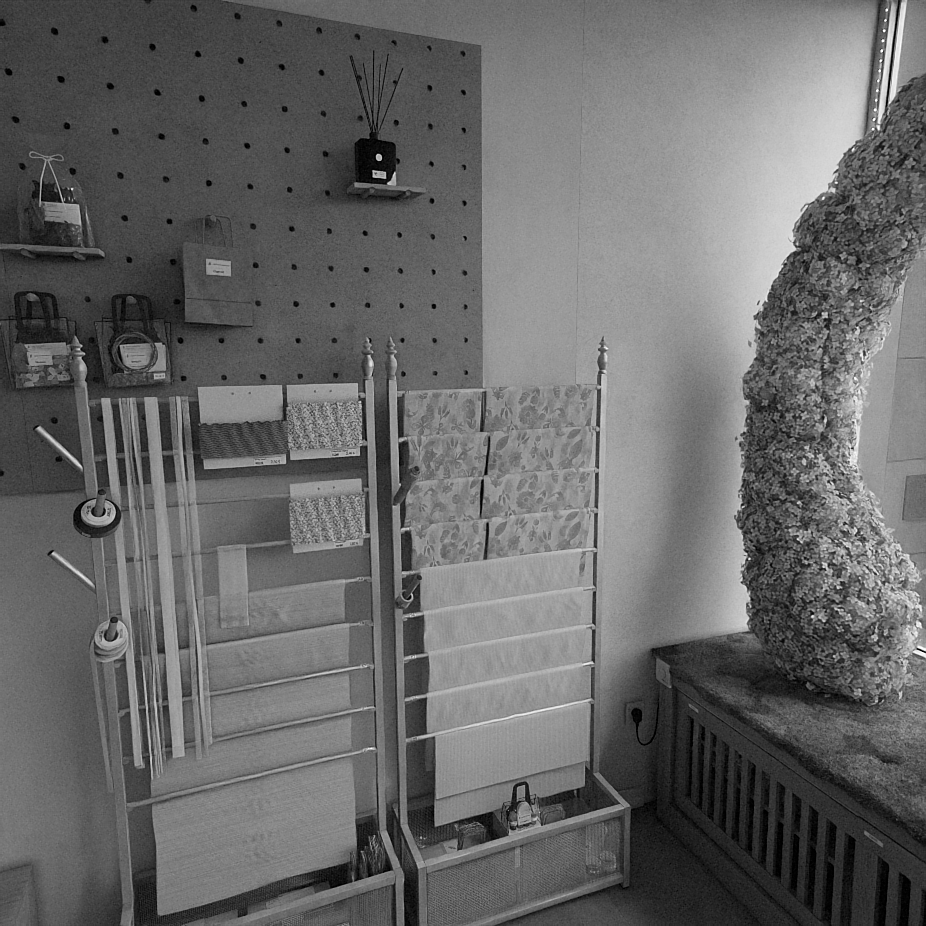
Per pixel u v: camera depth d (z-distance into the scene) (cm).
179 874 194.5
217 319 176.4
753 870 221.9
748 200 247.7
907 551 306.6
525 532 220.2
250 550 202.6
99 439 180.5
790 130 249.5
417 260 203.6
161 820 192.6
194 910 213.4
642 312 239.0
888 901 176.0
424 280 205.3
